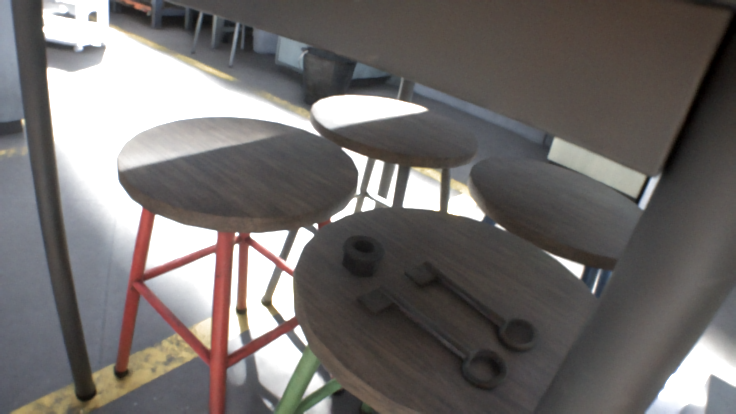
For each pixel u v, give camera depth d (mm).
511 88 134
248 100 2274
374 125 819
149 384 779
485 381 330
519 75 132
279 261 798
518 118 136
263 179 560
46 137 504
